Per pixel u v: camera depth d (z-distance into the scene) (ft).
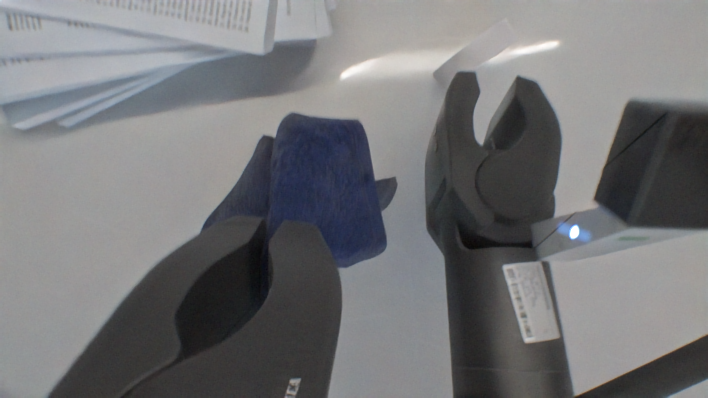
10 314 1.193
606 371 1.242
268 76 1.112
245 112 1.124
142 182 1.146
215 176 1.147
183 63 0.872
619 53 1.116
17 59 0.862
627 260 1.196
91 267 1.177
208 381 0.287
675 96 1.134
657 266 1.199
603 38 1.110
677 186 0.378
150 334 0.314
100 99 0.999
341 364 1.227
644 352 1.235
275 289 0.380
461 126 0.737
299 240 0.483
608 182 0.434
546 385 0.571
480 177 0.688
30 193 1.146
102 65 0.866
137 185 1.147
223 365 0.300
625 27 1.107
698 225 0.398
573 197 1.168
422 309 1.208
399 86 1.120
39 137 1.126
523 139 0.727
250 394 0.283
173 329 0.321
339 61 1.109
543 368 0.580
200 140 1.133
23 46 0.828
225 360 0.304
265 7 0.793
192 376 0.288
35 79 0.868
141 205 1.155
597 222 0.488
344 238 0.659
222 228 0.484
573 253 0.589
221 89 1.115
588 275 1.200
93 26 0.824
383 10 1.093
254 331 0.331
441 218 0.818
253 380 0.293
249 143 1.136
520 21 1.102
